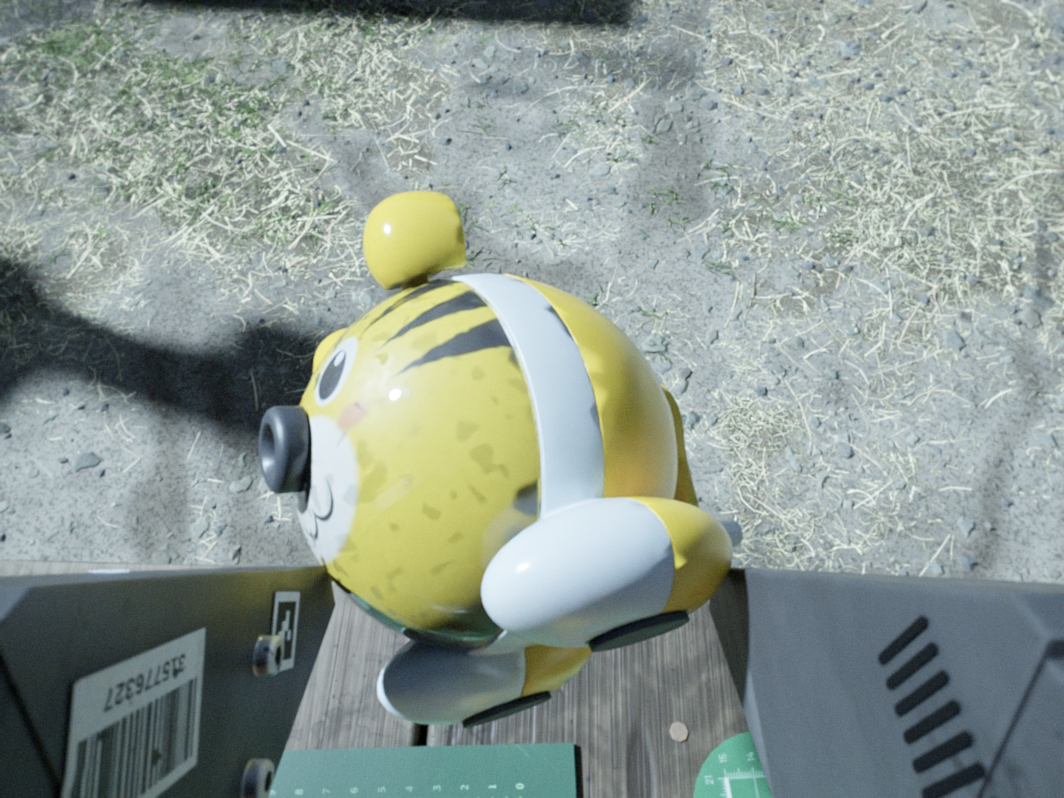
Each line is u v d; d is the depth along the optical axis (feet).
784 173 4.949
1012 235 4.616
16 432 4.167
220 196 5.023
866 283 4.476
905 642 0.239
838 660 0.291
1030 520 3.716
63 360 4.398
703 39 5.668
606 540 0.361
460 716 0.498
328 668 0.922
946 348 4.229
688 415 4.073
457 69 5.597
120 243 4.841
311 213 4.919
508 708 0.507
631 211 4.831
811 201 4.817
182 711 0.270
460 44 5.743
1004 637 0.192
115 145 5.303
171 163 5.195
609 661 0.914
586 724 0.880
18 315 4.575
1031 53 5.440
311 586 0.435
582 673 0.908
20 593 0.187
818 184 4.889
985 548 3.654
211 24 5.966
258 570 0.348
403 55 5.700
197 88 5.584
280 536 3.808
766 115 5.231
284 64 5.692
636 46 5.657
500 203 4.907
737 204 4.828
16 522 3.899
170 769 0.262
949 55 5.467
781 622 0.355
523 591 0.353
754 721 0.395
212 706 0.299
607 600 0.358
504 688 0.496
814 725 0.315
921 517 3.742
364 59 5.692
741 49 5.593
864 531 3.715
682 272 4.568
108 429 4.156
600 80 5.479
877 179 4.891
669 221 4.777
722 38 5.665
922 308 4.371
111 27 5.983
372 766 0.857
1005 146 4.993
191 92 5.563
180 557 3.772
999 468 3.858
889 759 0.251
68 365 4.379
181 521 3.868
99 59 5.787
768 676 0.373
